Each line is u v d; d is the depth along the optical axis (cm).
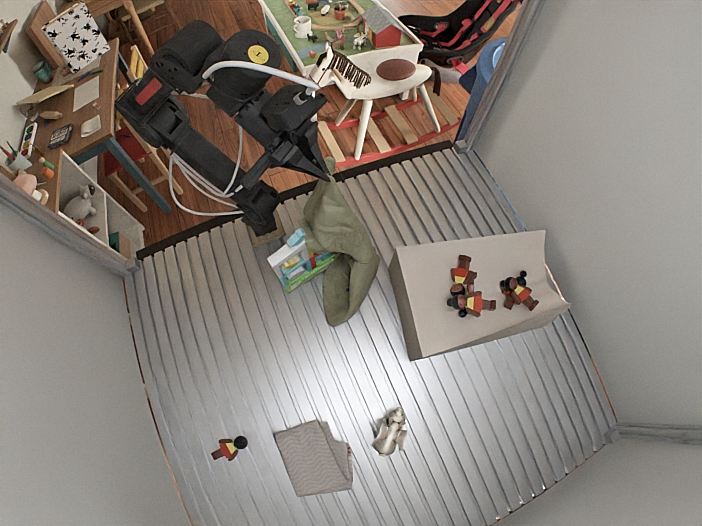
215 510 57.5
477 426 64.9
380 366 70.3
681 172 35.7
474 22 195.8
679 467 37.8
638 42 33.1
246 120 37.1
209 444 62.3
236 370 69.1
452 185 85.2
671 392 47.1
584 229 61.1
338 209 49.5
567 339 71.4
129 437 52.0
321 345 71.6
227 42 30.7
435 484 61.7
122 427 51.4
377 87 148.6
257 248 77.6
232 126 197.4
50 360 39.8
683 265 40.2
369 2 184.4
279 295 73.8
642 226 46.5
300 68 156.1
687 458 38.2
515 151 73.1
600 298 62.3
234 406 65.5
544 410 65.8
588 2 37.0
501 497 59.3
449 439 64.3
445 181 85.1
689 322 41.1
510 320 62.8
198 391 67.2
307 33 165.5
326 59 126.1
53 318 43.9
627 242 51.0
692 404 42.1
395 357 71.0
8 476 23.6
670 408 47.6
